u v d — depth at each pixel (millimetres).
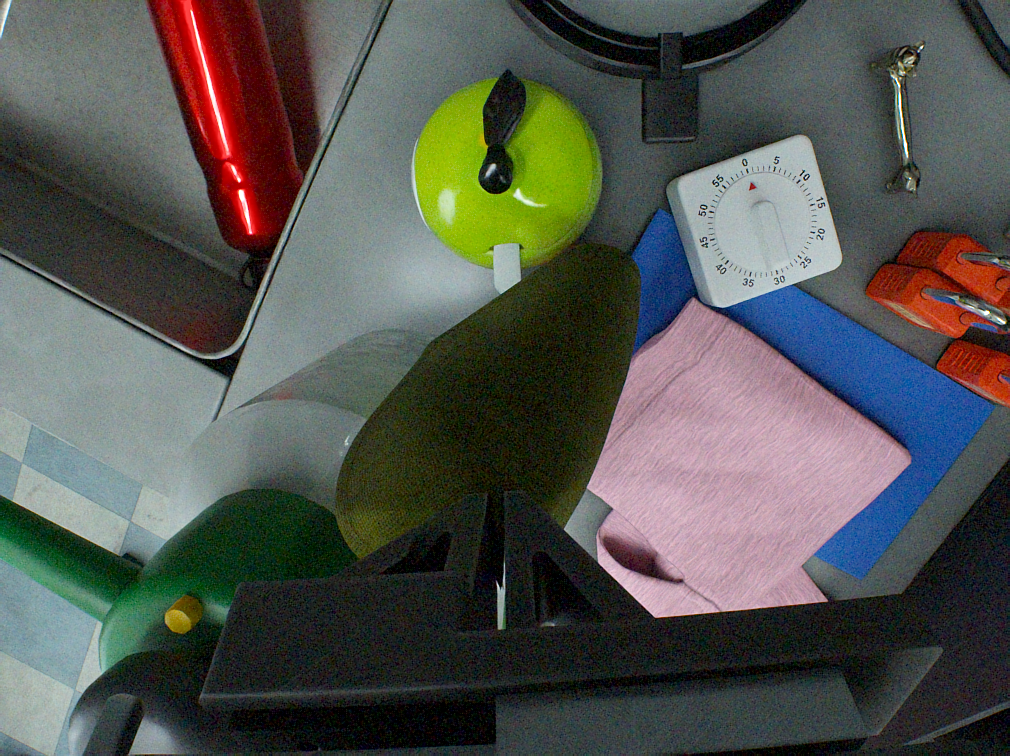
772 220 289
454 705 77
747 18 278
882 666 69
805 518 353
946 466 352
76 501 1427
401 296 352
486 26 311
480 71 317
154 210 513
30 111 497
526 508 122
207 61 387
